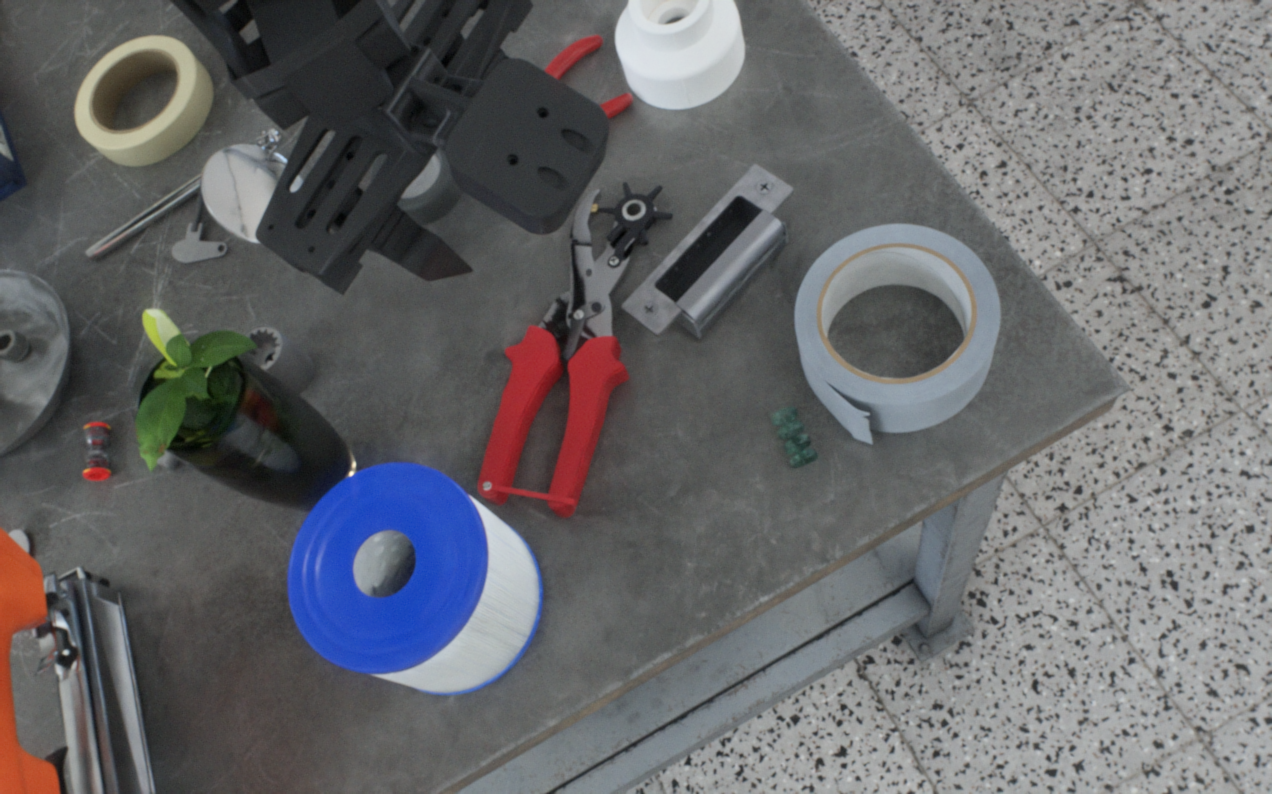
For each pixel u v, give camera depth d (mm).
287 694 628
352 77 370
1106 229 1504
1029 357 601
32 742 654
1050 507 1384
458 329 693
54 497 717
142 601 673
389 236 444
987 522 887
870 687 1353
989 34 1663
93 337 759
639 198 686
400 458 668
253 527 674
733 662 1191
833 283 601
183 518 688
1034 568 1361
